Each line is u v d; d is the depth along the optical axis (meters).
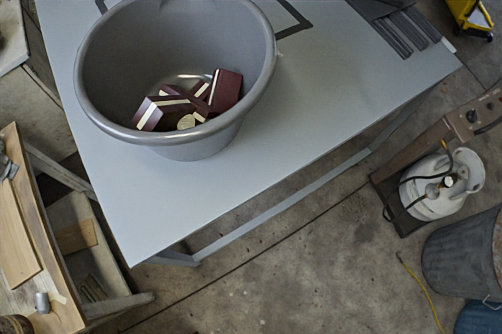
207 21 0.588
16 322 0.585
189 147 0.520
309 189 1.359
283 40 0.772
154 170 0.655
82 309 0.723
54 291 0.669
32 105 1.093
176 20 0.590
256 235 1.508
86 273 1.213
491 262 0.892
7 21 0.931
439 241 1.331
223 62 0.670
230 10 0.538
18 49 0.874
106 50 0.529
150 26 0.580
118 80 0.585
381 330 1.340
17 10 0.949
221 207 0.629
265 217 1.319
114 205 0.630
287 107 0.704
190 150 0.541
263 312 1.386
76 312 0.654
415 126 1.707
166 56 0.664
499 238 0.886
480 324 1.121
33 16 1.304
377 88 0.725
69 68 0.752
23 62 0.920
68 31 0.800
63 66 0.755
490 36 1.921
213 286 1.427
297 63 0.746
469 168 1.168
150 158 0.664
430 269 1.349
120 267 1.451
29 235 0.709
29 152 0.902
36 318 0.643
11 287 0.649
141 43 0.598
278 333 1.351
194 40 0.640
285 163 0.660
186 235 0.610
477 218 1.109
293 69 0.740
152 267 1.454
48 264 0.691
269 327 1.361
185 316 1.378
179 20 0.591
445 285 1.239
